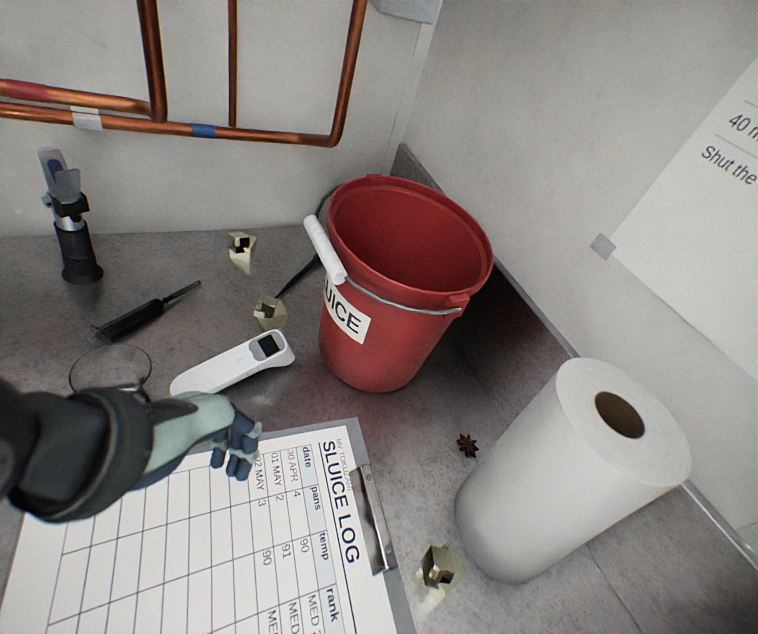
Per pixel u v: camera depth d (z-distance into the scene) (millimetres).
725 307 405
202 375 518
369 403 590
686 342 435
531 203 563
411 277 663
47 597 386
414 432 581
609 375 410
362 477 505
